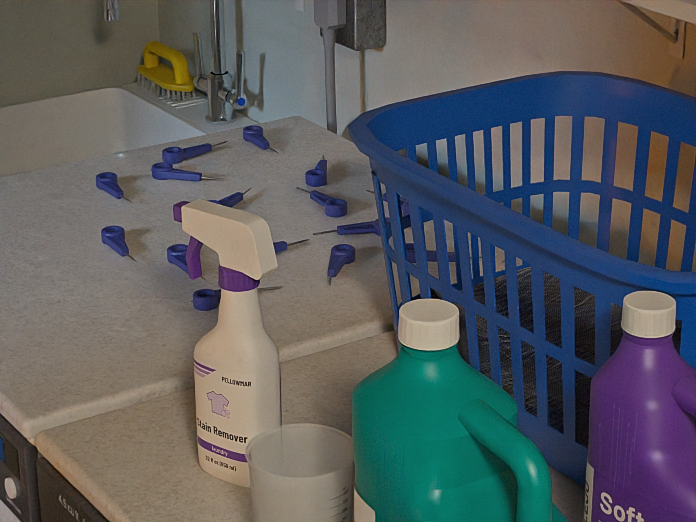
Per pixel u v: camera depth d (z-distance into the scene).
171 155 2.465
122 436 1.746
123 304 2.036
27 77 3.142
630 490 1.384
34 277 2.109
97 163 2.476
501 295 1.916
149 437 1.743
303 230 2.240
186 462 1.697
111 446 1.727
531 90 1.949
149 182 2.404
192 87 3.079
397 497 1.306
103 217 2.287
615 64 2.199
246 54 2.995
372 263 2.140
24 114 3.112
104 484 1.660
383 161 1.721
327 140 2.558
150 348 1.928
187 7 3.140
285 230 2.240
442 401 1.293
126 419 1.778
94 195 2.361
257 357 1.602
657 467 1.362
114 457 1.707
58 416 1.795
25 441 1.792
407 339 1.304
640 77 2.165
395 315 1.851
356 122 1.811
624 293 1.491
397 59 2.610
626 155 2.220
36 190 2.380
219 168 2.453
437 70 2.529
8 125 3.101
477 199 1.607
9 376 1.868
